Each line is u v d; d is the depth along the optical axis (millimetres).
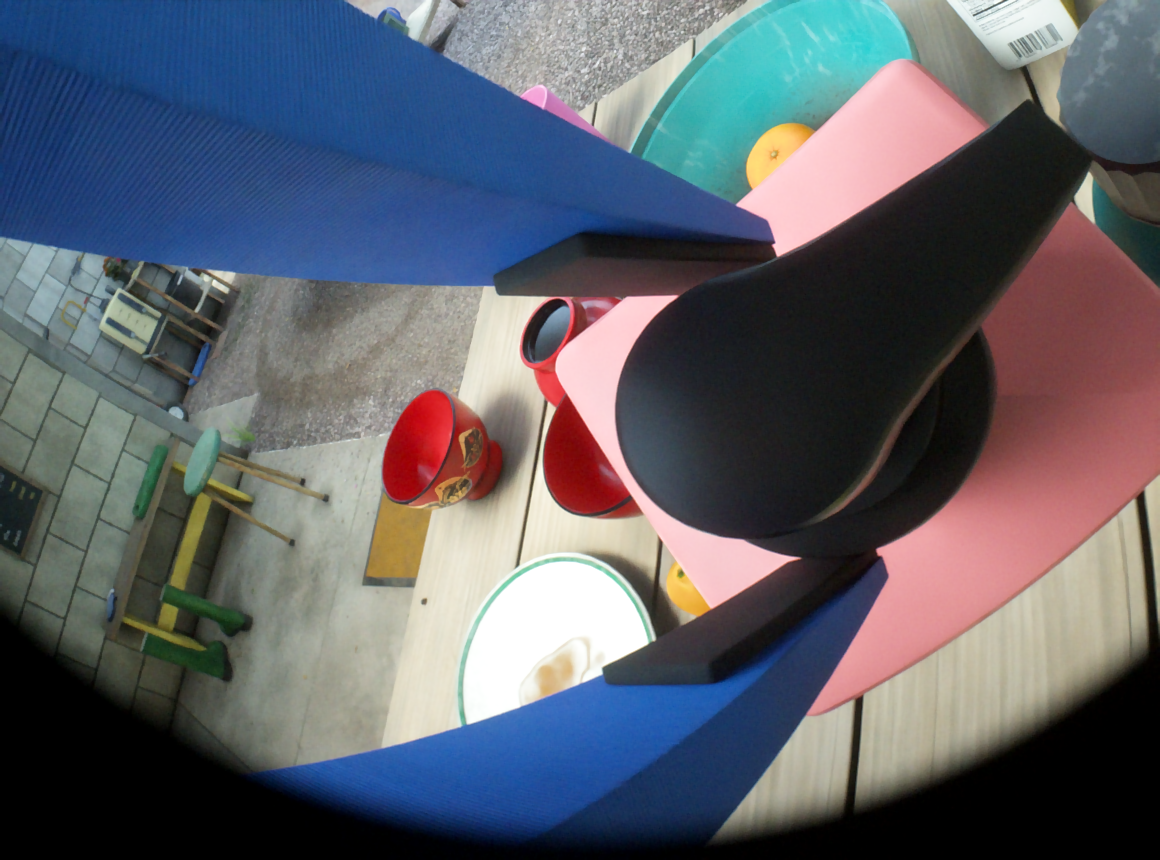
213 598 2263
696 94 573
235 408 3552
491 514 536
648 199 62
